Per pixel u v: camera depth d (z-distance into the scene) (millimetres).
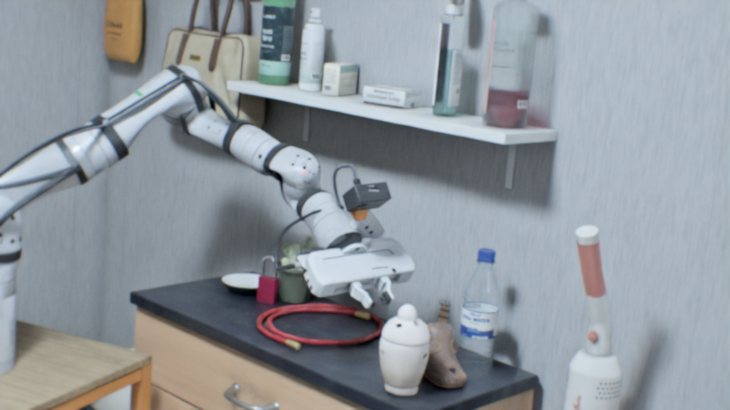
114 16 2682
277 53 2249
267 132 2434
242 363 2030
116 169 2857
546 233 1941
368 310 2263
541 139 1875
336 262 1866
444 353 1874
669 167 1765
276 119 2409
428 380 1881
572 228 1902
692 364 1766
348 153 2264
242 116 2342
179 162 2666
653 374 1817
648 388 1825
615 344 1862
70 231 2847
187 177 2649
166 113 2116
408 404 1765
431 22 2082
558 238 1924
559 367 1945
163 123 2698
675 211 1764
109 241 2908
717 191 1712
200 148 2605
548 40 1904
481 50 2006
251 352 1990
